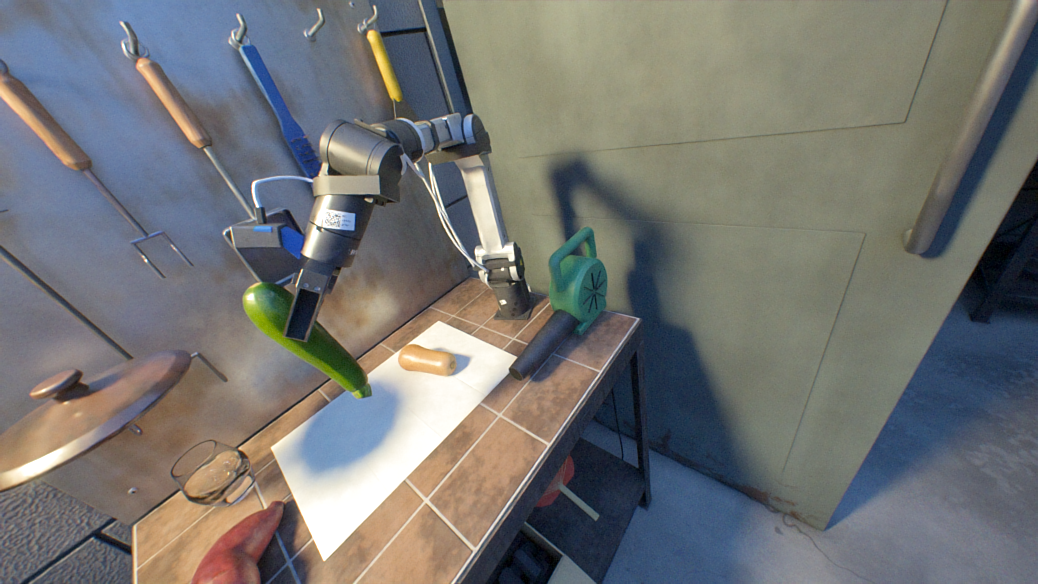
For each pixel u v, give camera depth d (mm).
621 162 705
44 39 423
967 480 950
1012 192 414
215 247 583
